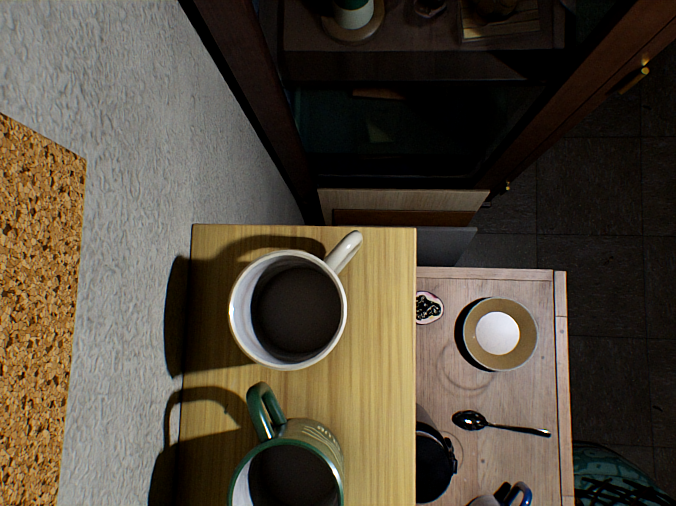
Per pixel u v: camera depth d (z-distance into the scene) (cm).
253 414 40.8
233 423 49.5
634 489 154.0
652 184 180.6
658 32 50.9
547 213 181.0
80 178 29.8
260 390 42.6
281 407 49.5
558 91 62.9
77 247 29.6
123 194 37.4
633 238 179.0
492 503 82.3
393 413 49.0
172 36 46.4
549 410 87.8
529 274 90.2
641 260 178.2
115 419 37.1
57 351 28.0
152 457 43.8
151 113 42.0
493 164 92.7
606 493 154.2
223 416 49.6
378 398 49.2
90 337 33.4
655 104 183.3
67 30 30.6
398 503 48.2
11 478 24.9
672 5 46.2
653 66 184.6
